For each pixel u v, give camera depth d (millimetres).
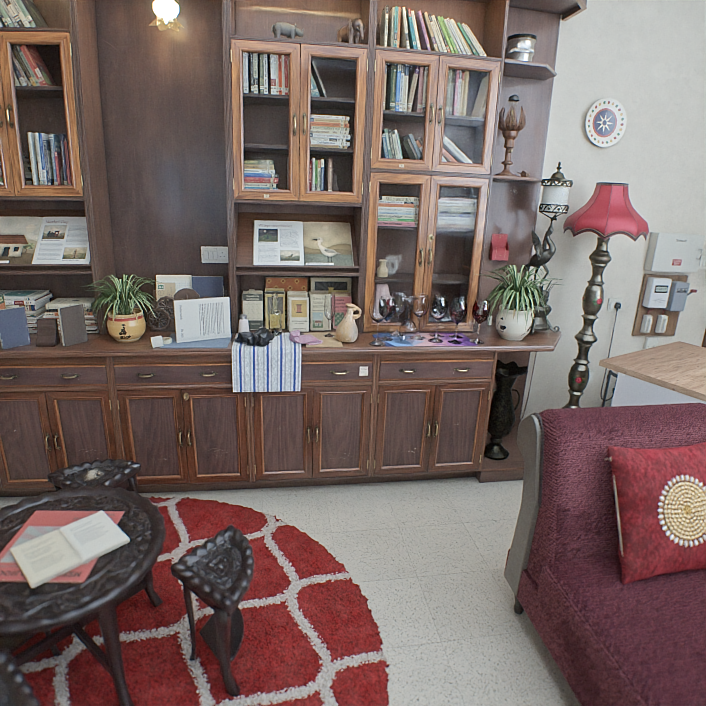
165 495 2554
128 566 1421
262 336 2369
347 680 1580
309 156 2339
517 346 2513
